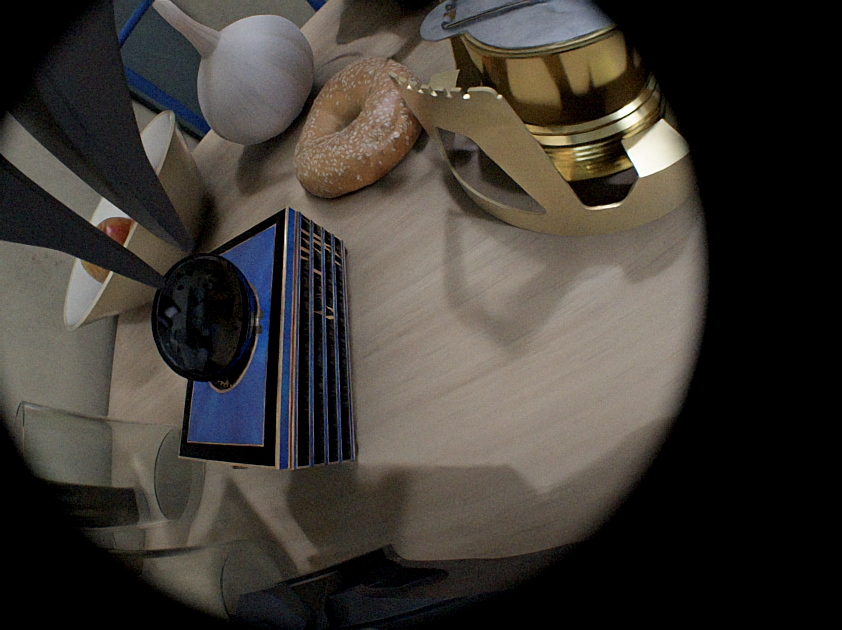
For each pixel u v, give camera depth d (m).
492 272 0.119
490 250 0.123
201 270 0.112
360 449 0.127
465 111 0.072
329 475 0.132
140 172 0.059
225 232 0.265
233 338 0.110
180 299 0.103
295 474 0.142
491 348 0.110
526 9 0.078
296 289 0.126
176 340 0.098
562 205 0.090
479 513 0.094
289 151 0.245
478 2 0.090
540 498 0.085
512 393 0.101
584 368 0.091
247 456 0.103
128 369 0.303
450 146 0.146
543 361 0.099
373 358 0.138
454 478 0.102
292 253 0.131
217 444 0.114
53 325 0.319
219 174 0.317
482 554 0.088
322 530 0.124
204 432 0.121
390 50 0.210
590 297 0.096
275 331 0.115
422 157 0.160
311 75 0.222
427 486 0.107
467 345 0.116
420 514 0.104
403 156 0.159
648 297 0.085
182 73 0.964
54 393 0.284
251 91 0.203
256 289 0.131
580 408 0.088
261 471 0.155
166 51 0.964
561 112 0.086
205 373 0.101
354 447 0.124
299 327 0.121
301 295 0.127
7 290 0.294
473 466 0.100
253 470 0.158
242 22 0.205
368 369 0.138
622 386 0.083
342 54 0.249
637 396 0.079
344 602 0.060
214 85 0.208
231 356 0.108
